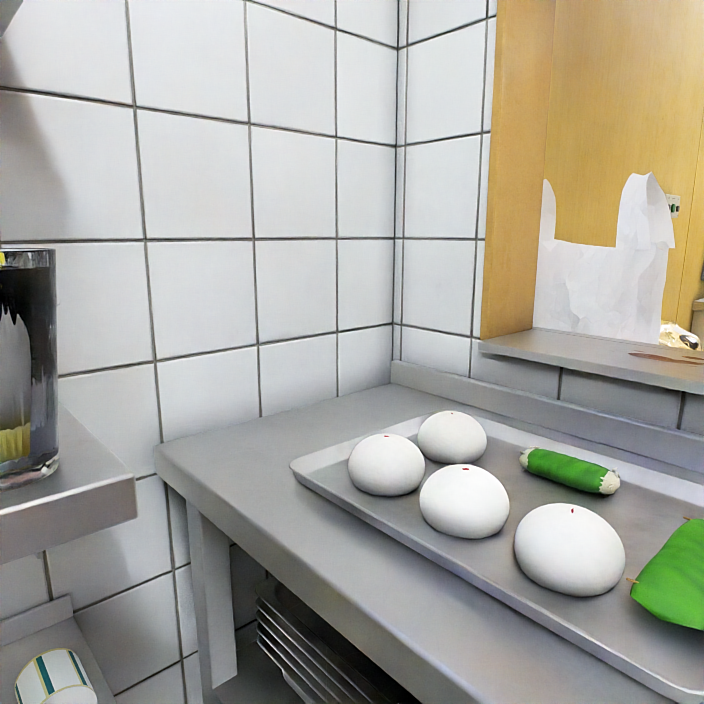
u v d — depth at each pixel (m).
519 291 0.822
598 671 0.313
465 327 0.818
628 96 1.414
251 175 0.705
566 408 0.682
